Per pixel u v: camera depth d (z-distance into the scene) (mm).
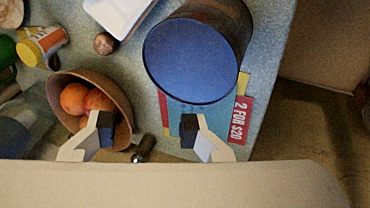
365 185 596
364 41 507
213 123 481
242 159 536
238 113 445
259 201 101
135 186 97
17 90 821
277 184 109
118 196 93
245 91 412
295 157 671
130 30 365
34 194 86
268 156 675
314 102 858
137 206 91
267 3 303
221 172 110
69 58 512
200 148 146
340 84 604
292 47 587
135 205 91
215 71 258
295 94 891
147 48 268
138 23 351
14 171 91
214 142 135
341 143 709
